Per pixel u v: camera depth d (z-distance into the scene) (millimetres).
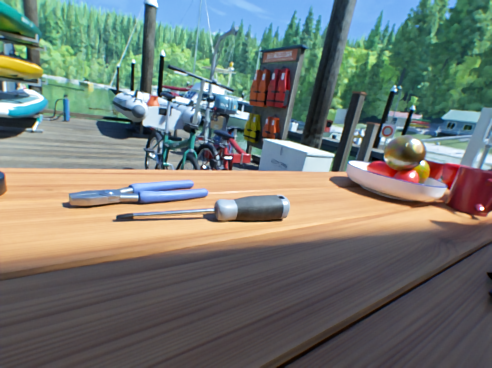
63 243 215
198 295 184
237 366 139
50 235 223
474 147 2123
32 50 7199
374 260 281
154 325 154
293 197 454
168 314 164
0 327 137
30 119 4942
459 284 263
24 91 5212
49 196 294
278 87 3717
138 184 337
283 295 200
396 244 333
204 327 159
